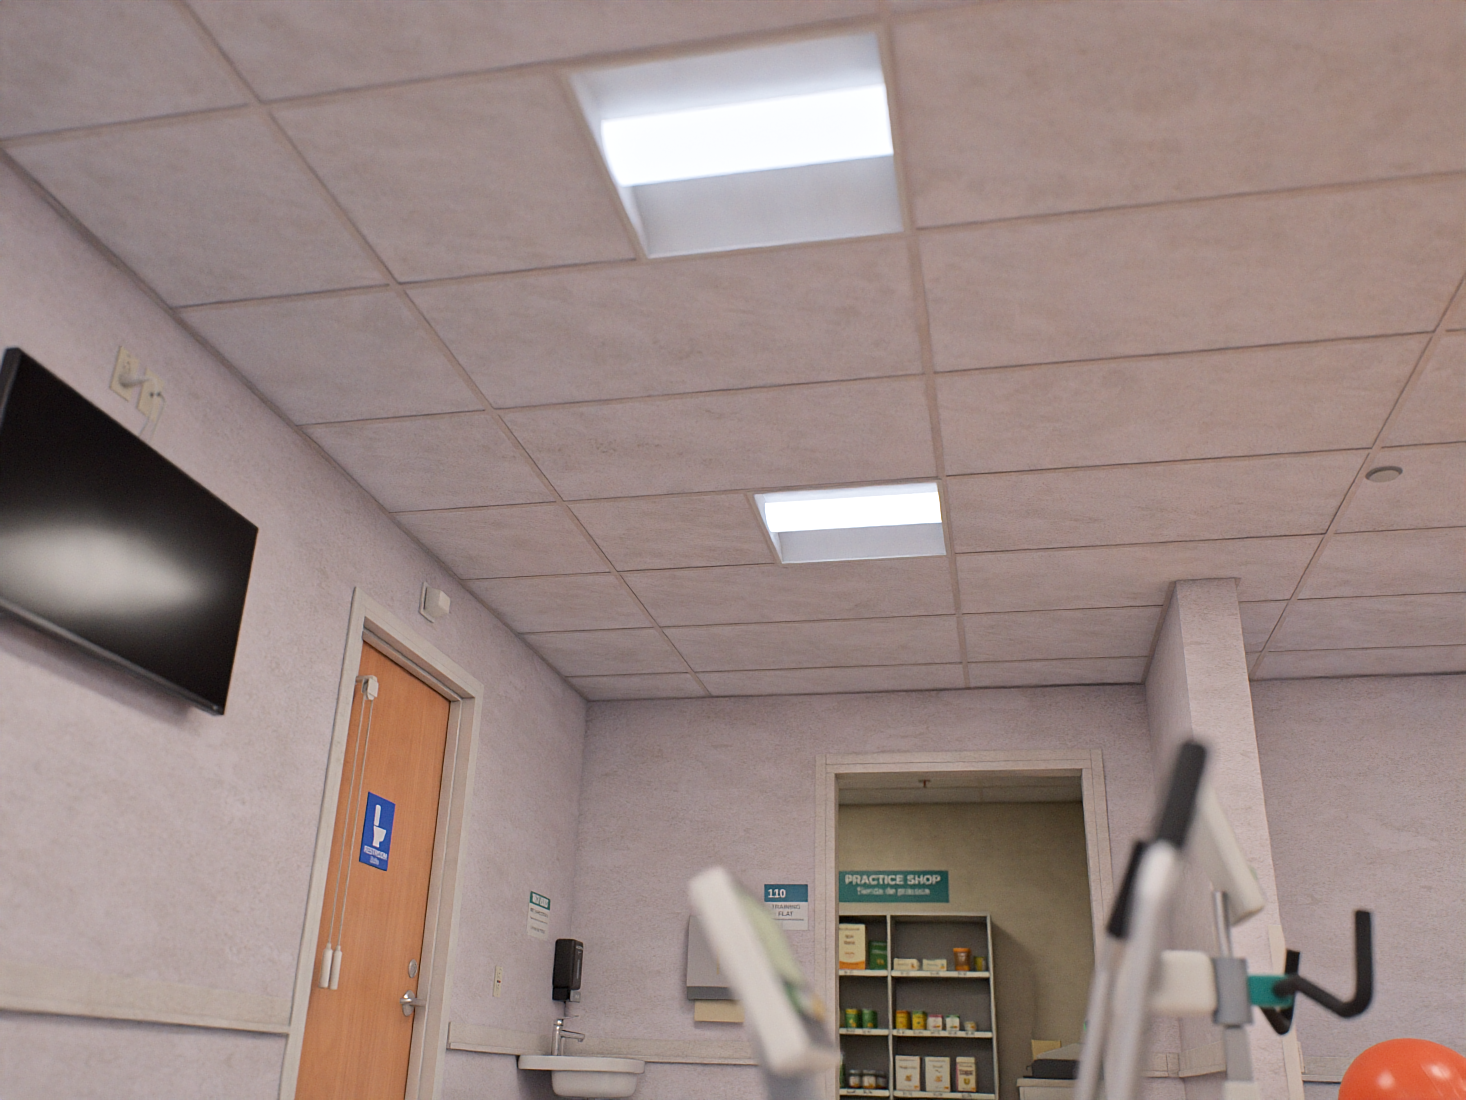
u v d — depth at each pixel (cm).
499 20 227.4
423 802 463.3
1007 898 789.5
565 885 582.3
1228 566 446.3
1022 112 244.4
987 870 798.3
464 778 478.4
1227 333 312.1
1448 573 445.8
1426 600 469.9
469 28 229.4
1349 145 249.9
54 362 278.3
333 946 396.5
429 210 277.7
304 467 378.1
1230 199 265.2
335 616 391.4
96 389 291.0
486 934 491.6
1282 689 559.5
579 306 310.0
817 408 352.5
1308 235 276.2
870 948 784.0
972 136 250.9
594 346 326.5
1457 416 345.7
